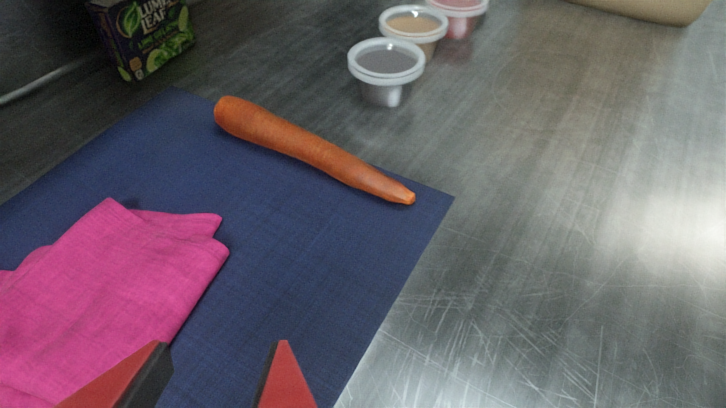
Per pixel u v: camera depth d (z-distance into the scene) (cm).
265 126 30.6
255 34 44.7
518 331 23.0
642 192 29.6
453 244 26.8
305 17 47.2
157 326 21.1
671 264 25.7
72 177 30.7
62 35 39.0
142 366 9.5
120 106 36.7
